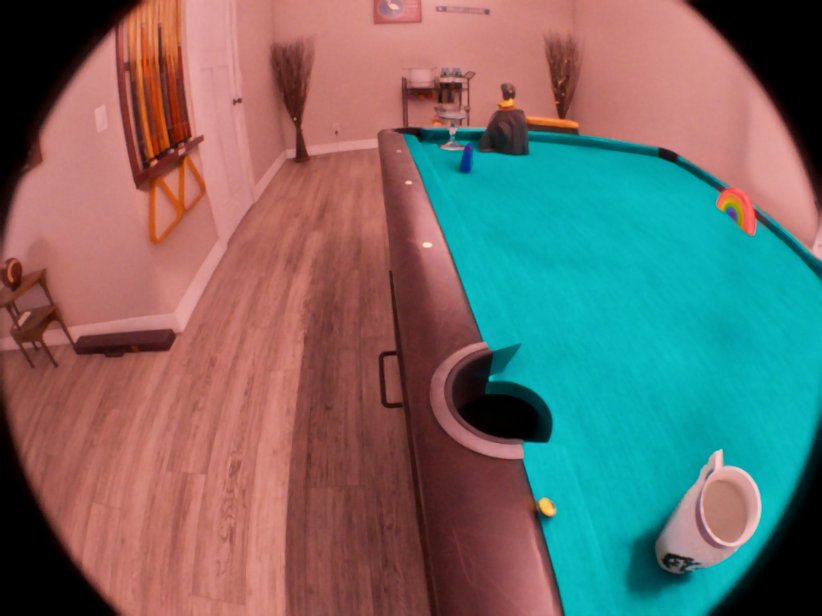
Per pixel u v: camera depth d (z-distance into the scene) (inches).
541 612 7.49
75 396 50.70
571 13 120.61
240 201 102.86
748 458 11.23
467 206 31.20
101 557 28.40
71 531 29.57
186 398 52.71
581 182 37.45
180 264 66.52
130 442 44.86
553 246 25.77
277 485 42.25
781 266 25.17
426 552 17.15
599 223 29.11
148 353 60.77
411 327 17.42
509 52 136.00
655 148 53.09
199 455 44.75
